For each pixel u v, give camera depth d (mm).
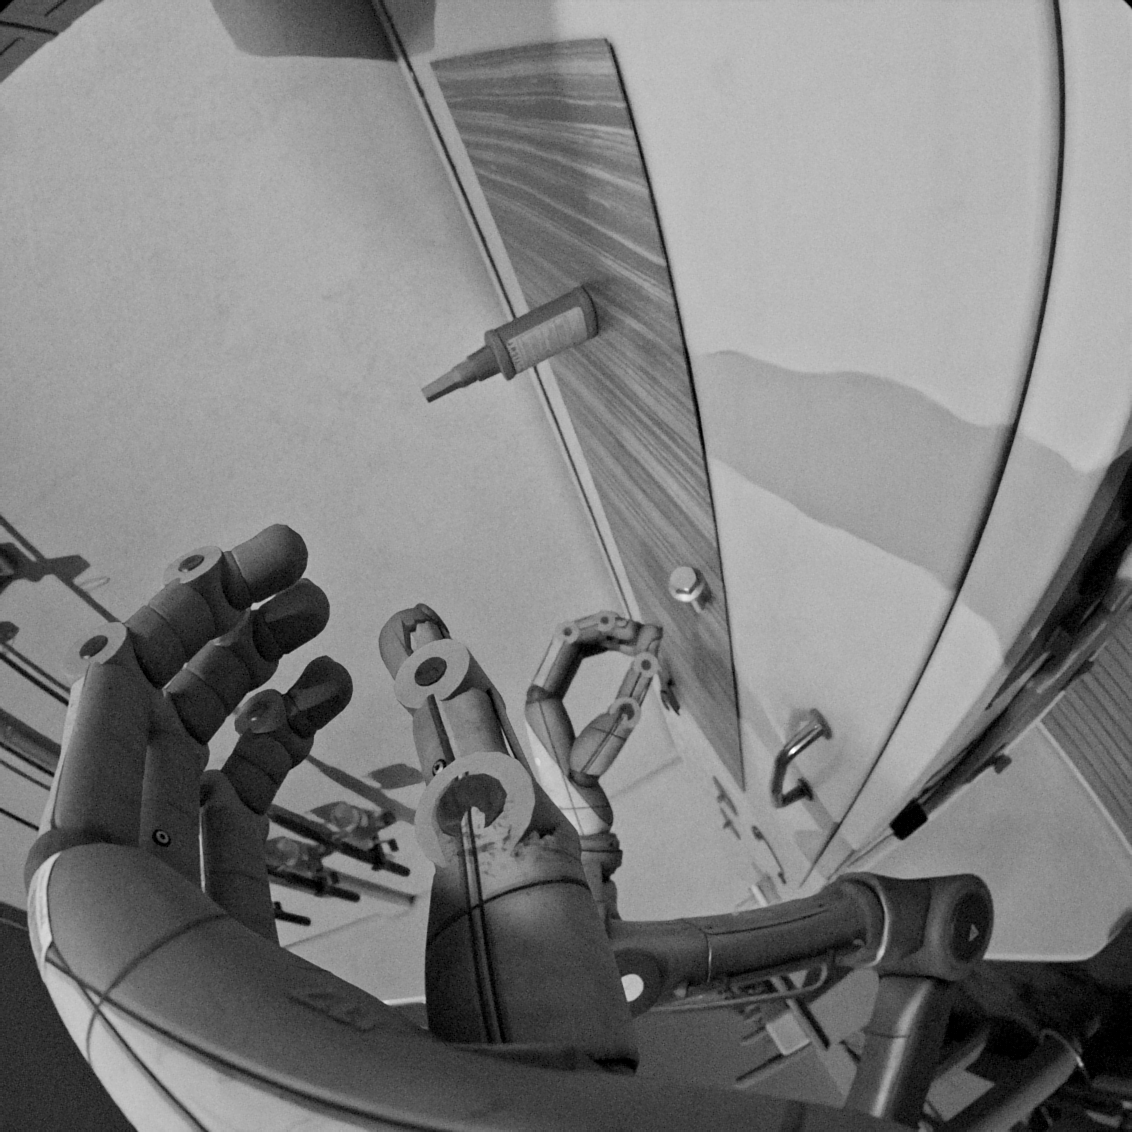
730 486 312
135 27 248
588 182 242
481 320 606
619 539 699
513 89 240
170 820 89
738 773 780
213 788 120
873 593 225
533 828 90
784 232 155
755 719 539
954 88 73
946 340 122
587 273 316
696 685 733
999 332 104
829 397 185
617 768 1553
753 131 135
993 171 79
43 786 690
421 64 337
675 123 163
